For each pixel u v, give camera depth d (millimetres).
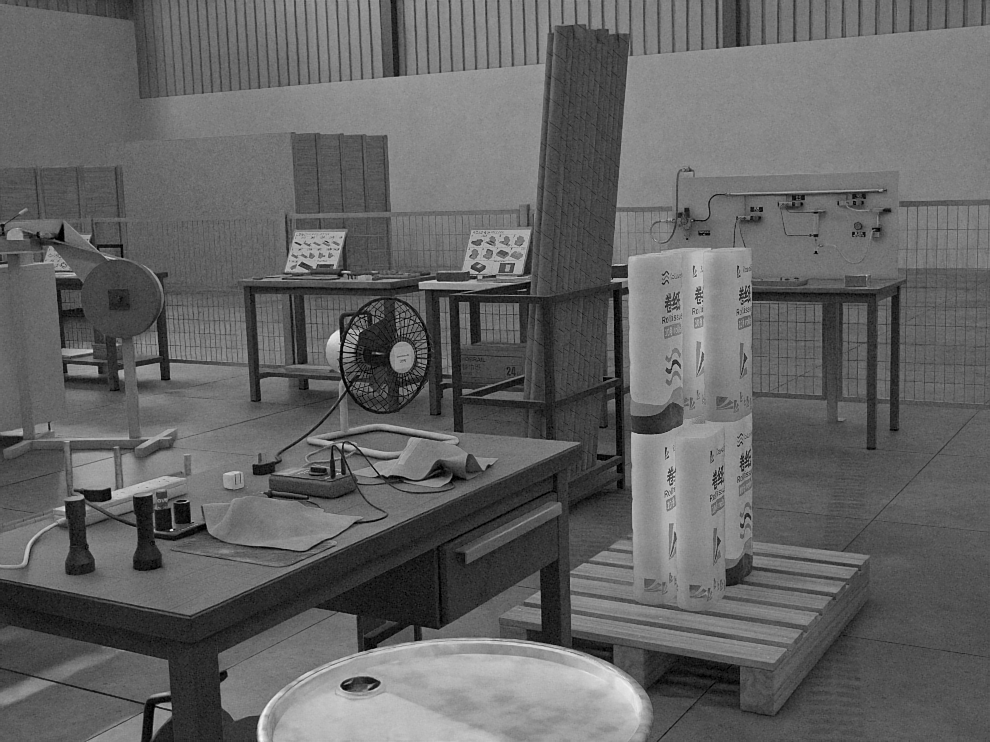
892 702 3221
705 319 3658
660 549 3572
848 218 6536
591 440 5481
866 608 3920
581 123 4942
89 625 1830
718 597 3607
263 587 1800
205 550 1971
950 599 3976
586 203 5093
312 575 1898
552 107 4755
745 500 3777
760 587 3713
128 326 6644
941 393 7628
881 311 12187
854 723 3106
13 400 6874
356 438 2821
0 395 6799
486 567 2404
